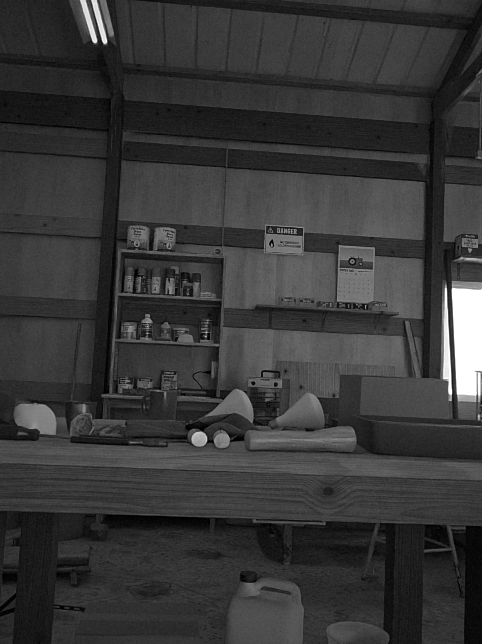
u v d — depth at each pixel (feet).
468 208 16.251
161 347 15.360
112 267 14.960
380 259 15.961
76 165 15.567
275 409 15.321
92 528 12.761
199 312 15.372
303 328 15.537
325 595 9.814
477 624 4.234
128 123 15.490
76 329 15.241
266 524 14.449
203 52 15.110
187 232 15.510
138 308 15.266
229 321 15.411
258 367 15.502
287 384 13.304
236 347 15.501
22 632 5.675
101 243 14.867
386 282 15.924
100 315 14.728
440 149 15.705
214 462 3.954
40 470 3.907
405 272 15.984
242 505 3.984
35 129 15.562
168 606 5.627
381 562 11.794
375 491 4.056
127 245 14.842
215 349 15.457
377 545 13.036
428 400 5.814
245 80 15.735
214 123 15.656
